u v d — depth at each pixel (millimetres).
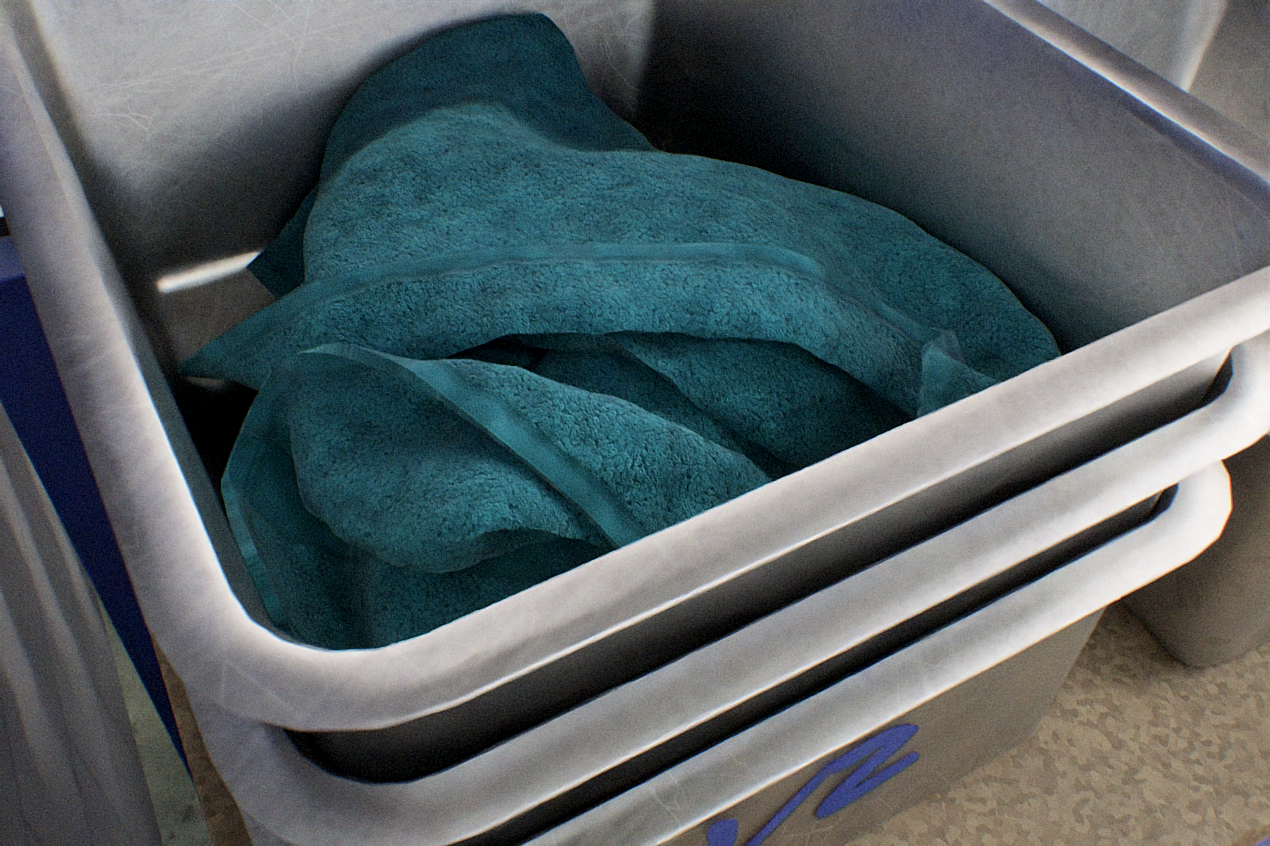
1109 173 353
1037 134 372
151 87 460
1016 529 293
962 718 398
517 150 425
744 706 308
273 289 489
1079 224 368
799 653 269
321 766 251
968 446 249
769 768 301
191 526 234
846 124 452
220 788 460
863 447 248
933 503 289
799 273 377
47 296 280
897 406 382
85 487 669
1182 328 274
